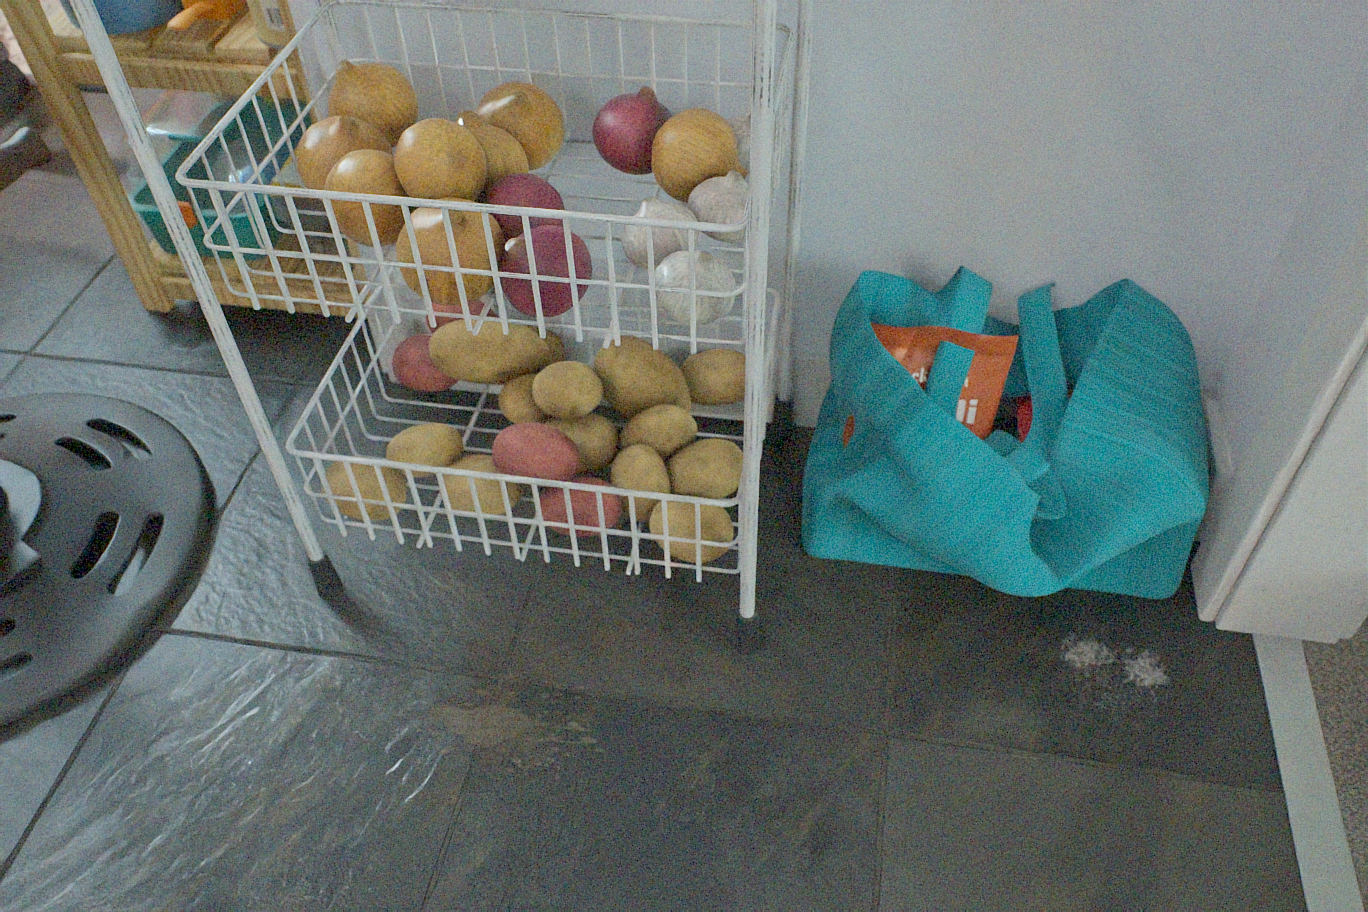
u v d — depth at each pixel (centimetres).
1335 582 91.4
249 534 108.3
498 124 85.4
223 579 104.6
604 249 106.1
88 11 63.0
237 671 97.6
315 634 100.1
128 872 85.4
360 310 76.8
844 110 91.4
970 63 86.7
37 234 143.6
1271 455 86.5
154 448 114.0
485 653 98.3
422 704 94.9
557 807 88.3
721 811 87.8
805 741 91.8
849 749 91.2
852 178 95.9
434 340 101.3
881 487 94.2
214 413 120.0
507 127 85.3
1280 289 92.3
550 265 73.1
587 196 87.1
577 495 92.8
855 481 95.6
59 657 96.9
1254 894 82.4
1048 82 86.8
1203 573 99.0
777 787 89.0
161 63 107.4
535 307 74.5
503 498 89.1
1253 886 82.8
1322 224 85.3
